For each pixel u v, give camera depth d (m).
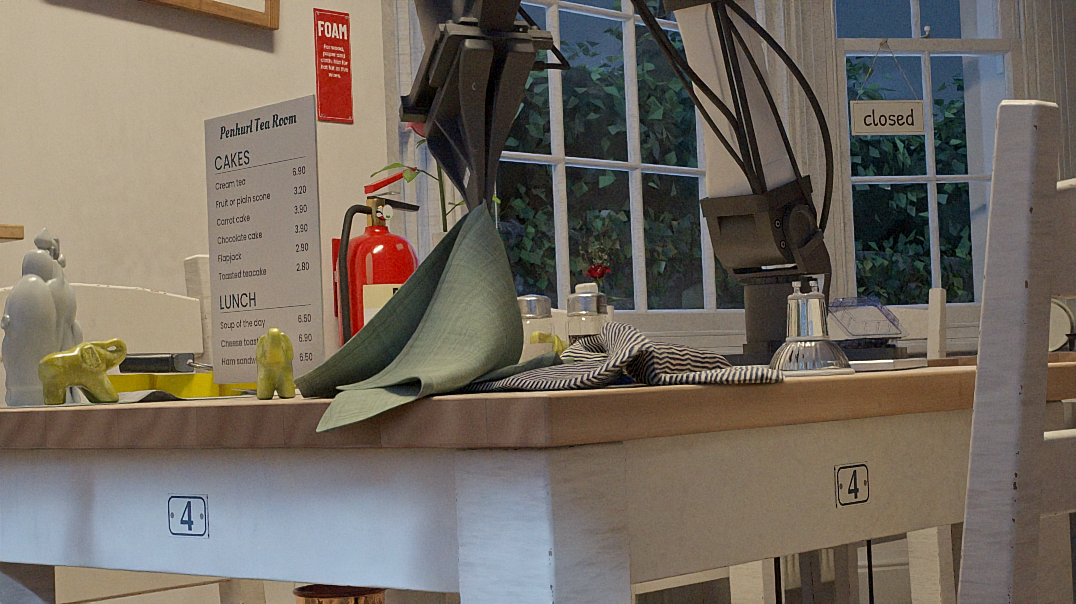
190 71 3.014
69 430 1.293
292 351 1.262
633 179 4.694
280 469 1.179
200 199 3.015
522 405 1.009
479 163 1.215
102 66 2.885
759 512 1.187
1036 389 1.005
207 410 1.191
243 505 1.204
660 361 1.247
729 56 1.473
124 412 1.250
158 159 2.956
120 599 2.768
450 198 4.023
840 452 1.265
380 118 3.331
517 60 1.200
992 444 1.005
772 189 1.476
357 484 1.132
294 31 3.187
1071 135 5.452
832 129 5.219
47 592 1.454
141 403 1.351
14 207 2.753
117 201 2.892
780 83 5.162
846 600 3.589
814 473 1.239
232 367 1.413
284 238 1.360
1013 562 0.999
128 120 2.916
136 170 2.923
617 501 1.065
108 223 2.877
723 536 1.155
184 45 3.007
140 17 2.944
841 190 5.219
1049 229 1.005
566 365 1.139
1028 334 0.994
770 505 1.197
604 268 3.568
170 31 2.987
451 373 1.079
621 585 1.064
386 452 1.114
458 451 1.065
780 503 1.206
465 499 1.061
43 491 1.357
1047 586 1.479
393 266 3.108
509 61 1.199
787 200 1.490
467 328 1.132
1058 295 1.031
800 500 1.224
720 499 1.155
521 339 1.234
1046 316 1.008
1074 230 1.037
